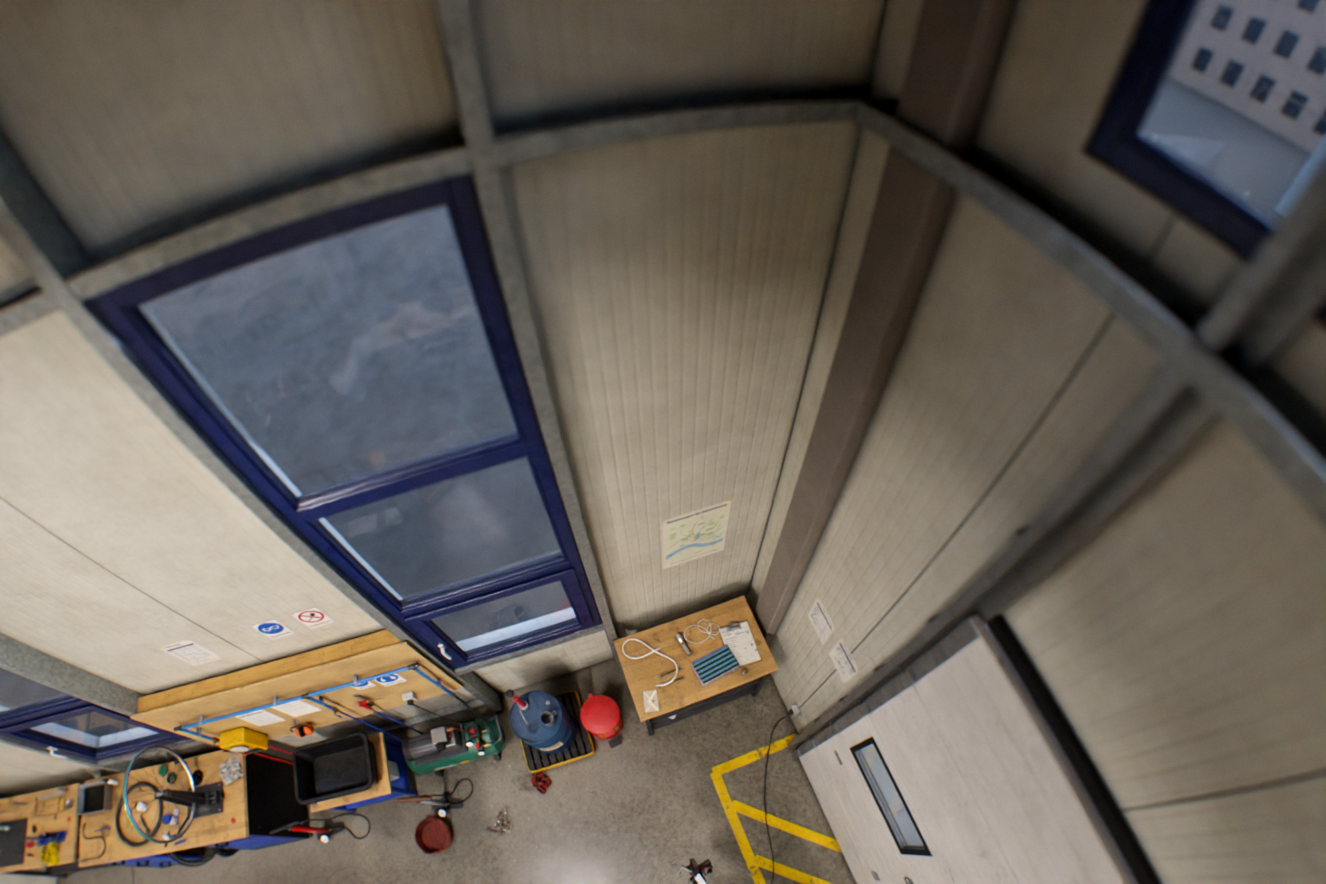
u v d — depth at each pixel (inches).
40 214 30.88
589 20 41.63
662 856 139.13
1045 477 50.05
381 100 40.33
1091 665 48.44
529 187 52.68
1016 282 46.65
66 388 44.35
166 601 76.63
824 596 114.32
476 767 152.83
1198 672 36.19
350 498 70.90
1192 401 32.11
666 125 47.54
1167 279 32.32
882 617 91.75
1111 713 46.52
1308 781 26.66
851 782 117.65
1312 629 26.43
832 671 120.71
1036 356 47.13
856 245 69.26
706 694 137.31
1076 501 41.92
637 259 64.81
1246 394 25.46
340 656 103.83
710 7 43.87
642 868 136.95
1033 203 41.52
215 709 99.18
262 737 115.91
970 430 59.39
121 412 49.91
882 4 47.64
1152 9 25.60
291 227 41.70
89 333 37.87
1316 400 24.25
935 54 40.92
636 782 152.18
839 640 112.26
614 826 144.11
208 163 37.27
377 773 130.33
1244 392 25.56
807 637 130.83
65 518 55.62
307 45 34.24
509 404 70.03
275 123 37.68
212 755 117.90
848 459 85.70
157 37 28.24
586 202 56.46
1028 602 56.33
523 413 71.67
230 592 81.82
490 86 43.29
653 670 141.14
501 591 105.05
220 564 75.75
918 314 62.12
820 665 127.33
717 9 44.16
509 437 75.49
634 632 163.66
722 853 139.68
